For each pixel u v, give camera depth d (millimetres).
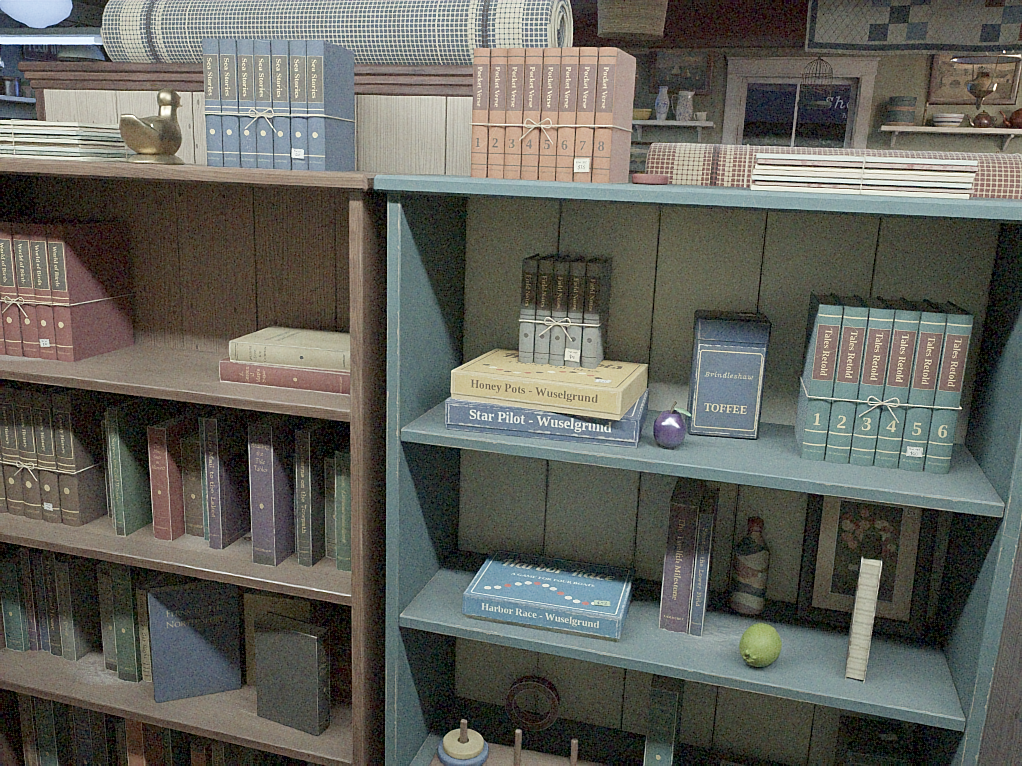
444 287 1529
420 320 1440
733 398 1404
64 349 1667
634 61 1396
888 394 1283
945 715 1263
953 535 1455
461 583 1603
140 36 1865
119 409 1641
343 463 1538
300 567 1596
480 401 1400
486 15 1630
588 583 1522
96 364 1661
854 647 1332
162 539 1685
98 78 1801
